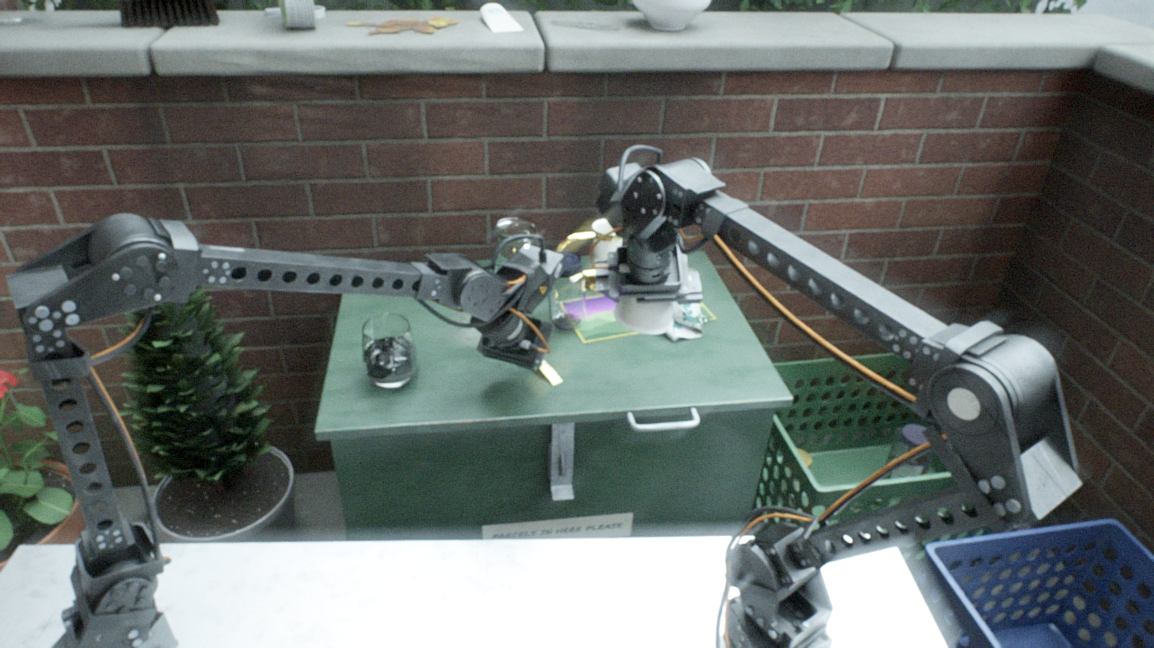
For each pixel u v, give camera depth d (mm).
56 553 1060
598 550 1096
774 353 1806
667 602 1026
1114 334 1478
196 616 984
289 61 1265
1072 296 1576
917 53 1414
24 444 1434
